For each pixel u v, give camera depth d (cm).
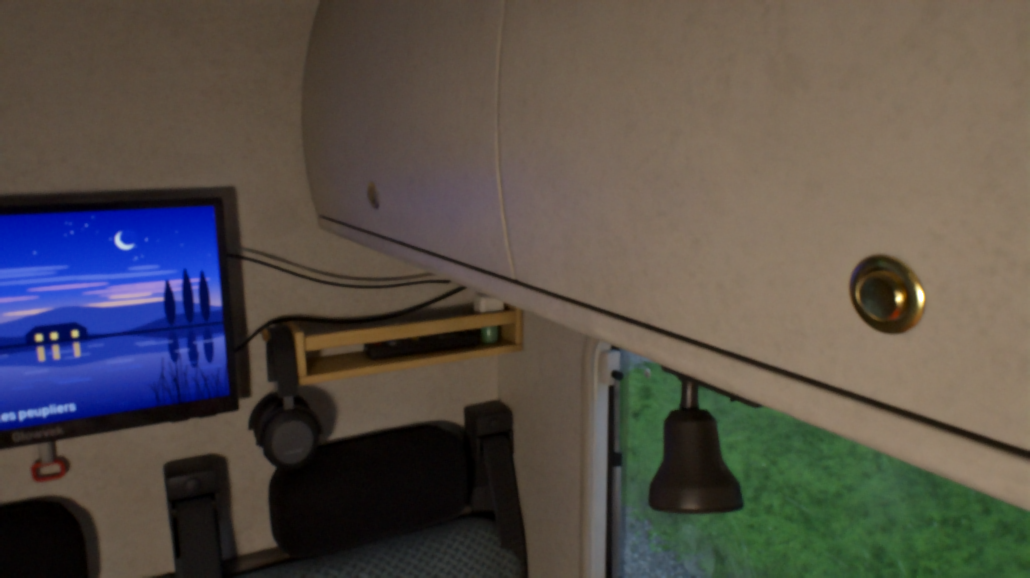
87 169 94.3
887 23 26.1
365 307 114.3
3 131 89.6
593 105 42.1
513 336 118.0
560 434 110.6
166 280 94.4
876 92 26.7
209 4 97.7
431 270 71.2
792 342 32.4
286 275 108.0
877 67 26.6
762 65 31.2
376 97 75.6
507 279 57.7
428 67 63.3
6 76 88.9
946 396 26.6
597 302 45.9
